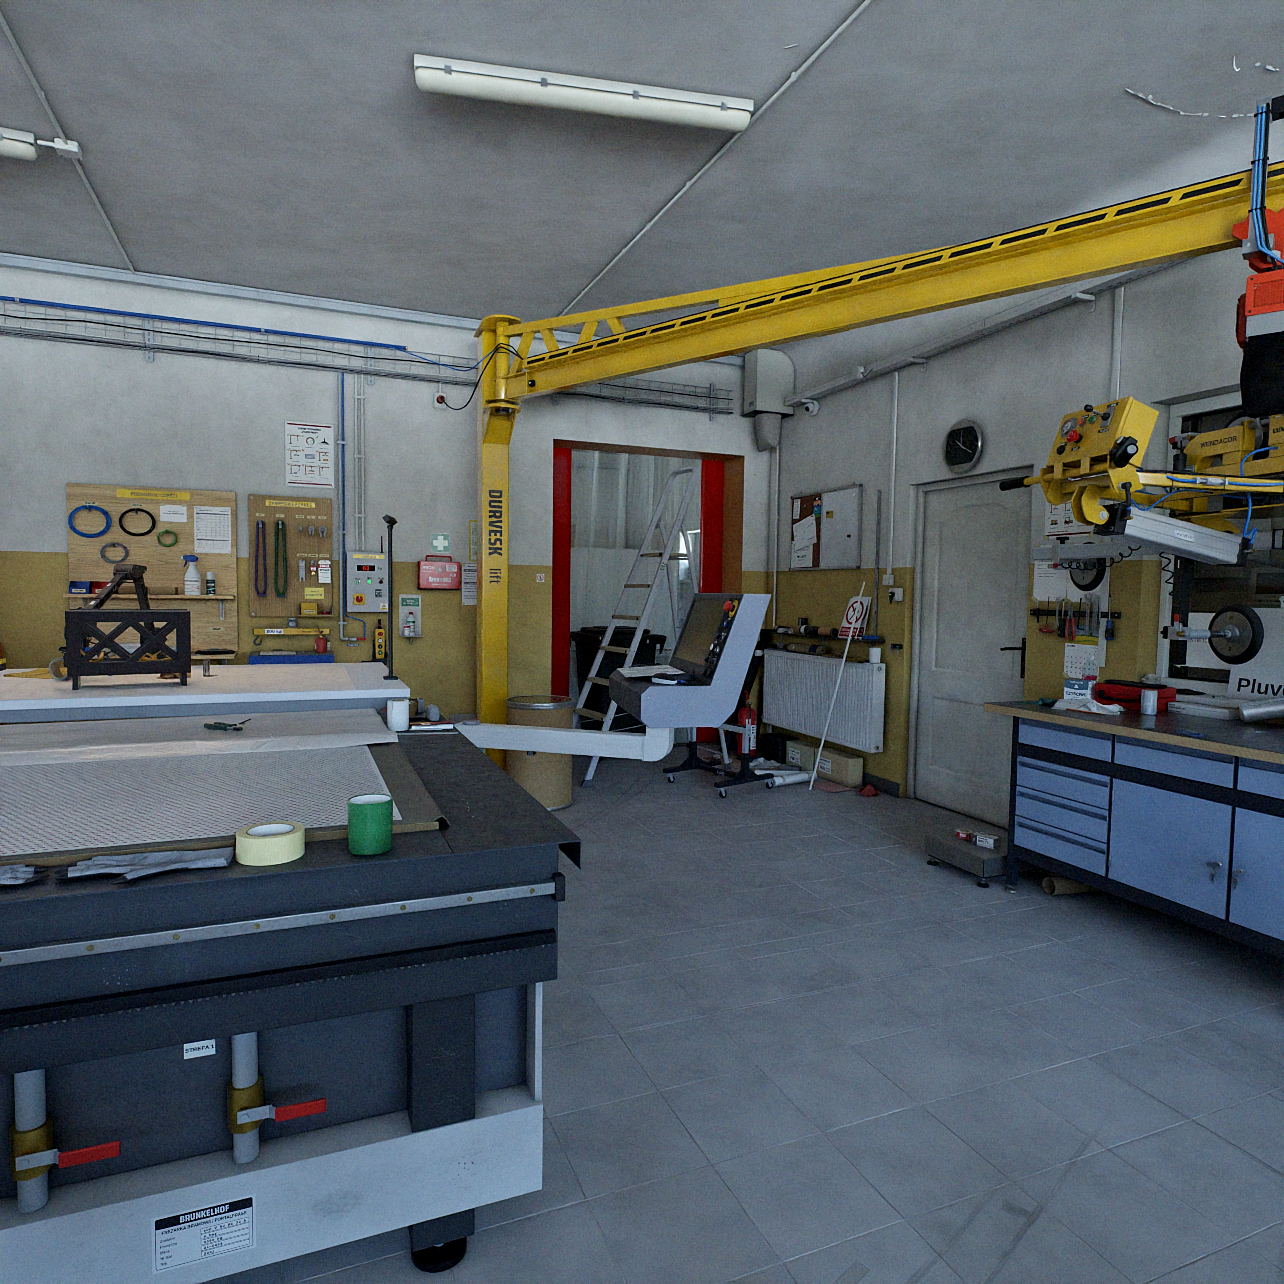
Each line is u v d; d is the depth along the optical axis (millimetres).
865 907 3551
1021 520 4645
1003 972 2956
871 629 5727
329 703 3342
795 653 6360
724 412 6653
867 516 5755
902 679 5438
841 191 3927
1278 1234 1753
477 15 2760
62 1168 1426
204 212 4251
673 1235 1725
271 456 5470
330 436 5597
